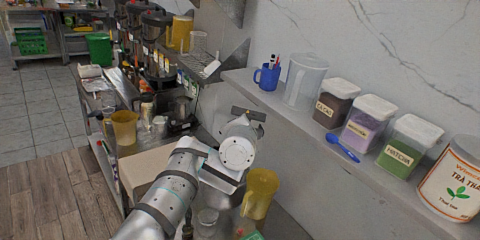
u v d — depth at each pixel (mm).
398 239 909
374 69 838
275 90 1069
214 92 1645
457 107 692
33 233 1819
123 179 1431
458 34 656
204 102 1777
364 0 813
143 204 543
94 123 2937
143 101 1639
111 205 2099
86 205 2064
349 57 895
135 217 512
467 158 552
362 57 860
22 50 3636
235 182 713
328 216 1138
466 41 648
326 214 1144
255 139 782
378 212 944
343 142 822
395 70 790
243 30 1292
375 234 976
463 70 665
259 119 885
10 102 3018
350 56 891
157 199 555
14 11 4119
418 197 662
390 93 817
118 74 2251
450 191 589
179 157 690
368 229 995
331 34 927
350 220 1051
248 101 1393
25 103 3047
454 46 668
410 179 719
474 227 606
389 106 749
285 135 1231
